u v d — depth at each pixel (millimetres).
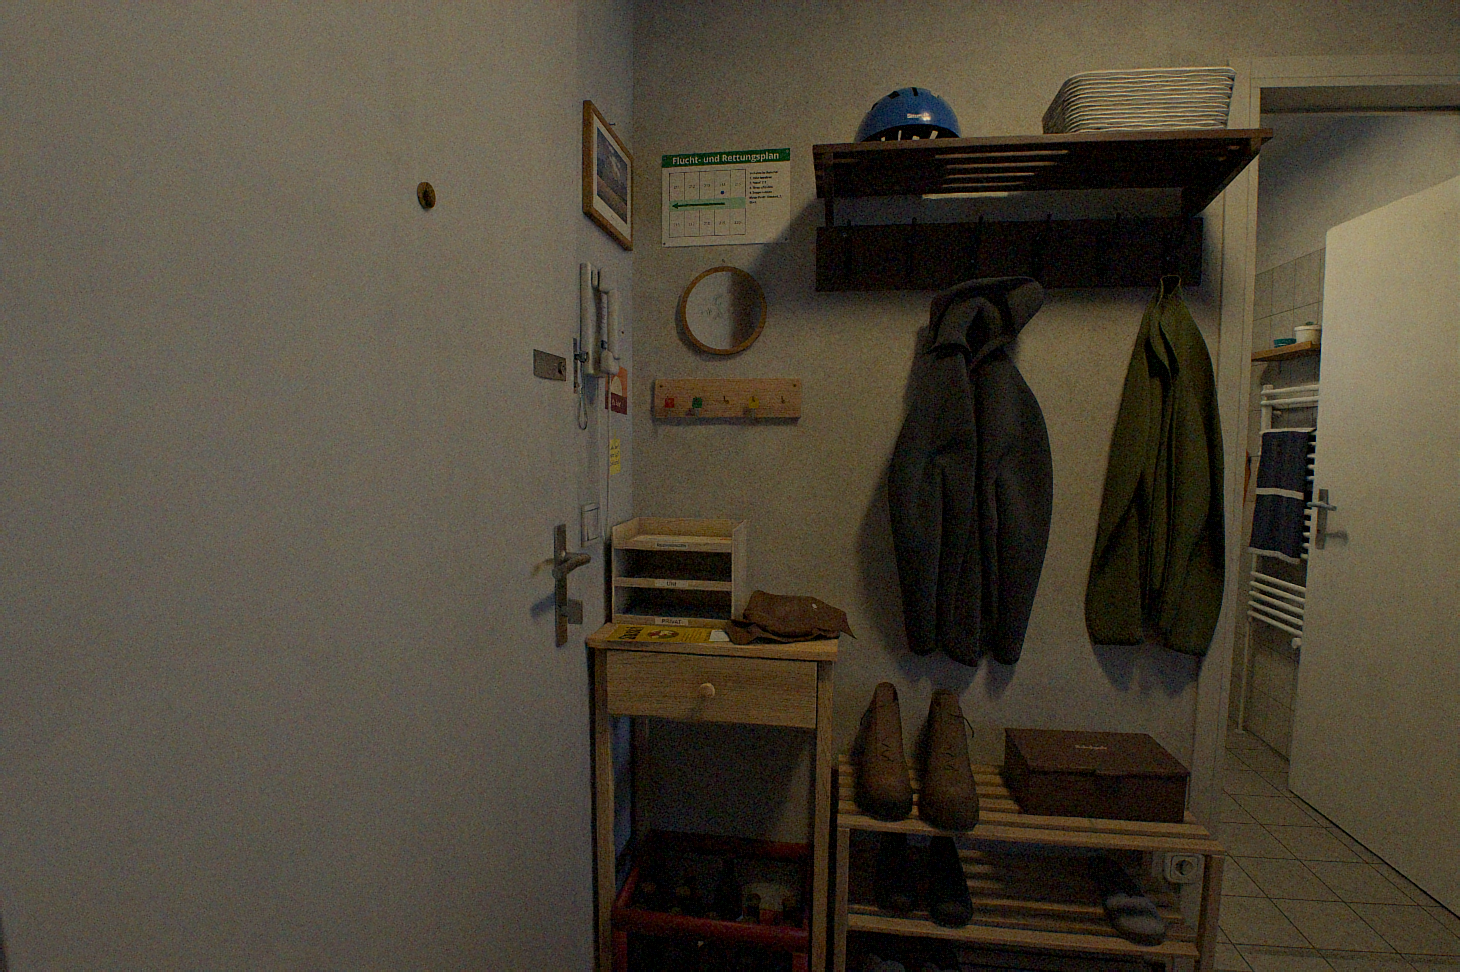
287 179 558
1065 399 1462
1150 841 1215
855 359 1524
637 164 1568
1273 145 2611
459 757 842
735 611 1420
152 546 452
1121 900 1310
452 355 813
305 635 591
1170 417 1333
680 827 1669
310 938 594
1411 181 2055
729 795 1643
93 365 411
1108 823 1277
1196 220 1368
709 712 1303
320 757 609
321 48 588
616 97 1448
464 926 854
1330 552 2206
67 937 394
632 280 1589
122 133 422
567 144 1133
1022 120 1434
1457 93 1320
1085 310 1442
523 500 1007
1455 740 1719
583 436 1310
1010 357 1473
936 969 1400
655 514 1621
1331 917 1711
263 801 545
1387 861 1918
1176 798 1274
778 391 1540
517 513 989
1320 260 2490
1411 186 2056
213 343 495
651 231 1574
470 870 869
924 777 1448
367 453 668
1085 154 1228
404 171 712
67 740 397
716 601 1586
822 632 1336
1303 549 2574
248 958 528
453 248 809
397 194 702
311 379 593
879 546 1545
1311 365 2543
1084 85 1195
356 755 657
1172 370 1352
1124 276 1397
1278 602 2604
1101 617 1464
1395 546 1941
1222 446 1311
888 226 1463
